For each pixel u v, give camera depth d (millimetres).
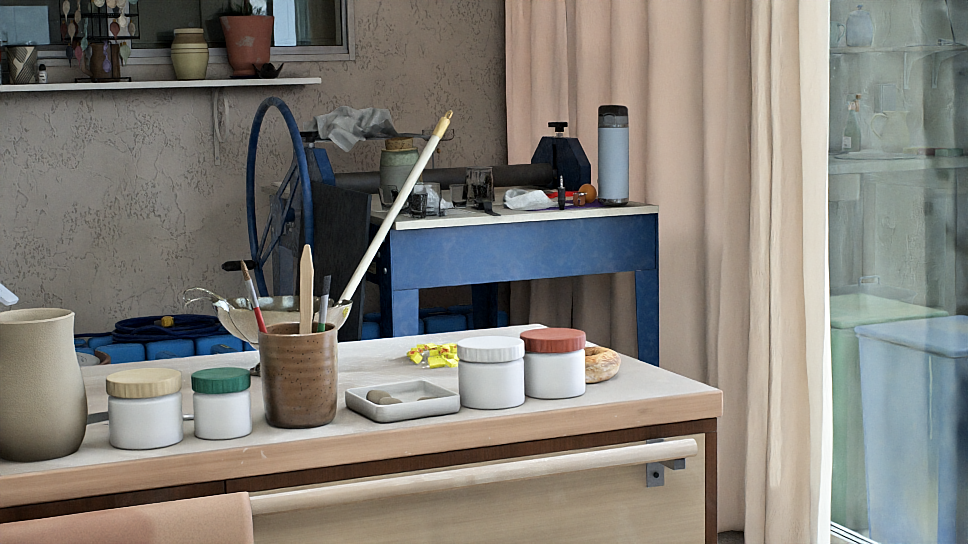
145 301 4840
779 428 3543
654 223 3810
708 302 3854
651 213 3798
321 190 3883
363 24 5014
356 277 3485
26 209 4661
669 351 4070
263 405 1802
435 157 5170
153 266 4837
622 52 4177
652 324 3838
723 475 3835
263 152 4932
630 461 1711
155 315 4859
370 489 1591
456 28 5144
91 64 4530
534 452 1745
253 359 2092
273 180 4958
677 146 3995
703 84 3781
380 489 1595
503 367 1745
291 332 1740
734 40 3663
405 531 1693
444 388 1774
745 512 3690
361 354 2112
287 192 4444
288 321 1922
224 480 1607
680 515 1834
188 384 1934
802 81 3354
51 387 1552
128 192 4777
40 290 4708
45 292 4714
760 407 3623
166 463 1572
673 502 1828
